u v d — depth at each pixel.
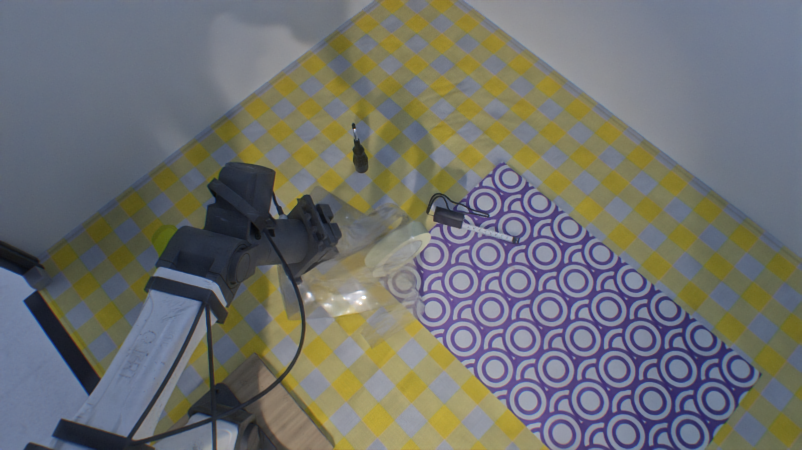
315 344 0.913
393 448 0.850
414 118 1.065
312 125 1.067
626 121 1.038
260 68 1.065
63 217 0.965
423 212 0.993
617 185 0.999
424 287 0.939
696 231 0.962
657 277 0.934
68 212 0.965
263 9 0.963
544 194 0.997
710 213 0.973
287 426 0.859
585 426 0.849
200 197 1.019
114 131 0.913
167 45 0.869
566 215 0.978
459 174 1.018
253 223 0.607
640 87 0.953
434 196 1.003
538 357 0.890
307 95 1.093
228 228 0.605
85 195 0.966
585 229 0.967
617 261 0.944
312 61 1.123
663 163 1.012
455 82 1.092
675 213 0.975
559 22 0.995
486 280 0.940
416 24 1.148
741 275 0.930
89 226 1.005
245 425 0.731
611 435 0.843
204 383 0.896
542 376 0.879
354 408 0.874
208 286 0.532
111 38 0.790
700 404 0.855
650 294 0.921
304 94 1.094
